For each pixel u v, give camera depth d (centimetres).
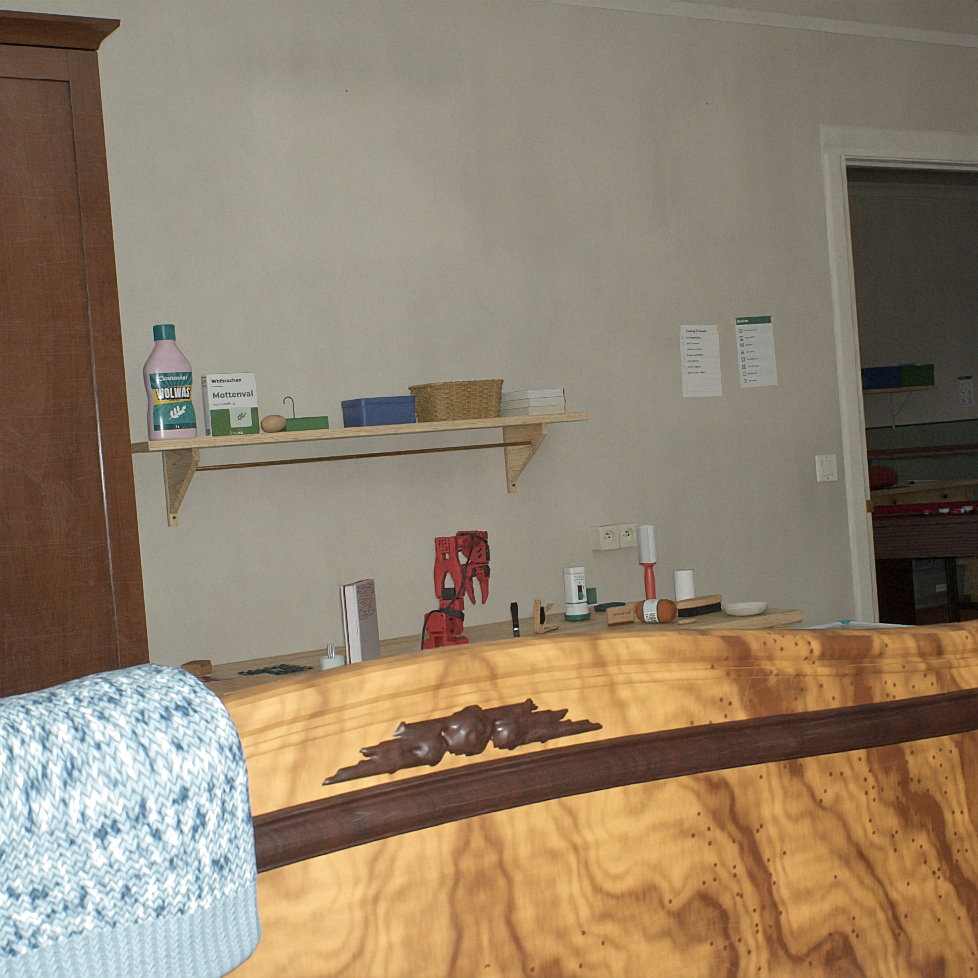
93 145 296.2
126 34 362.4
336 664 328.4
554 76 427.8
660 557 444.0
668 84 449.4
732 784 135.7
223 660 371.9
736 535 459.6
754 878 136.8
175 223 367.8
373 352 395.6
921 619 920.5
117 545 297.0
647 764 129.2
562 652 125.6
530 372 421.3
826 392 480.5
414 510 401.0
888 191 1021.8
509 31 420.1
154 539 363.3
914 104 504.4
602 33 437.0
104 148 297.4
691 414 451.3
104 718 101.1
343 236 391.7
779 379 470.1
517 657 123.3
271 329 380.5
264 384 379.2
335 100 391.3
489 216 415.3
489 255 415.1
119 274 360.2
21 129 289.7
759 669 137.3
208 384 360.9
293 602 382.1
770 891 137.8
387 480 396.9
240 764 104.1
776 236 470.7
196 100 371.3
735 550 459.2
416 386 391.2
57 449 292.0
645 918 130.2
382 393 396.7
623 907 129.0
